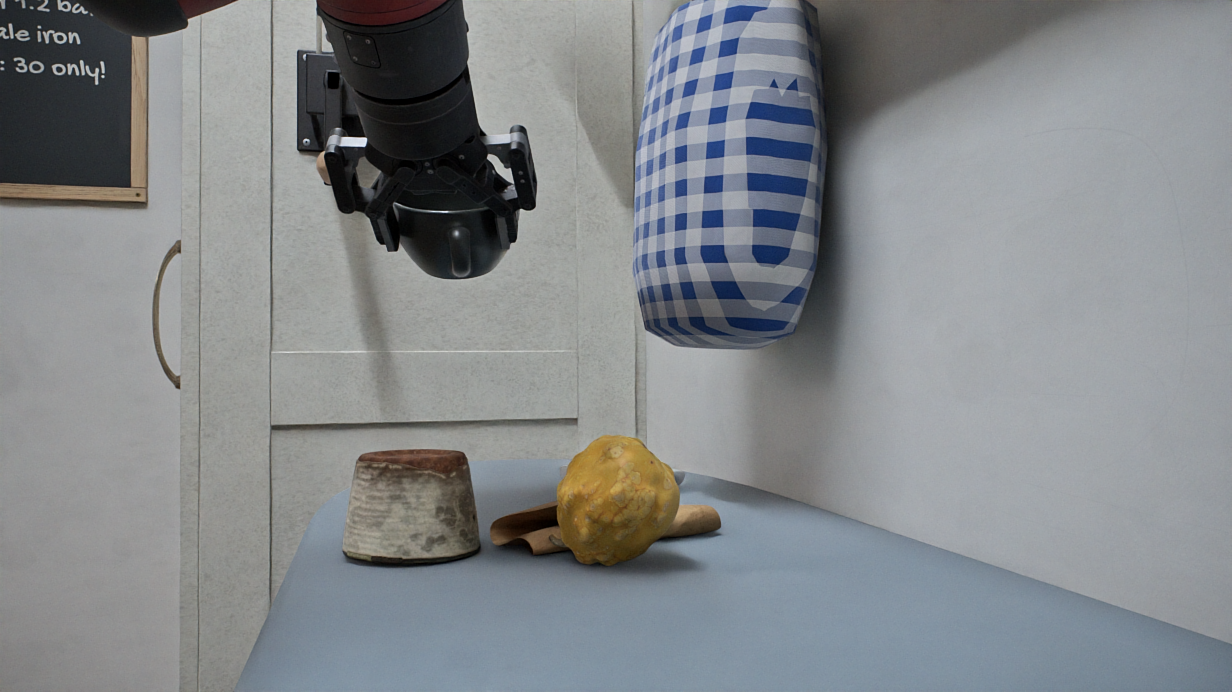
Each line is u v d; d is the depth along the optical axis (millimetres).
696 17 656
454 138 582
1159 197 397
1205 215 374
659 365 1108
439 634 372
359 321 1076
